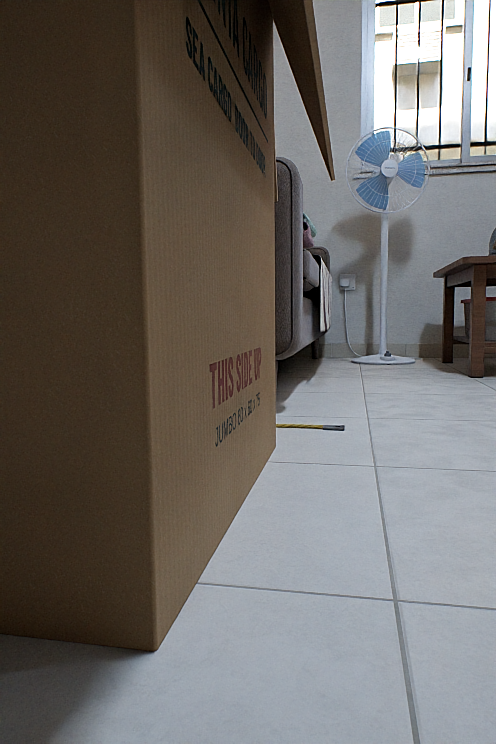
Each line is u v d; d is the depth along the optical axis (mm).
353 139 2868
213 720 311
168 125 389
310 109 755
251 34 698
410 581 471
